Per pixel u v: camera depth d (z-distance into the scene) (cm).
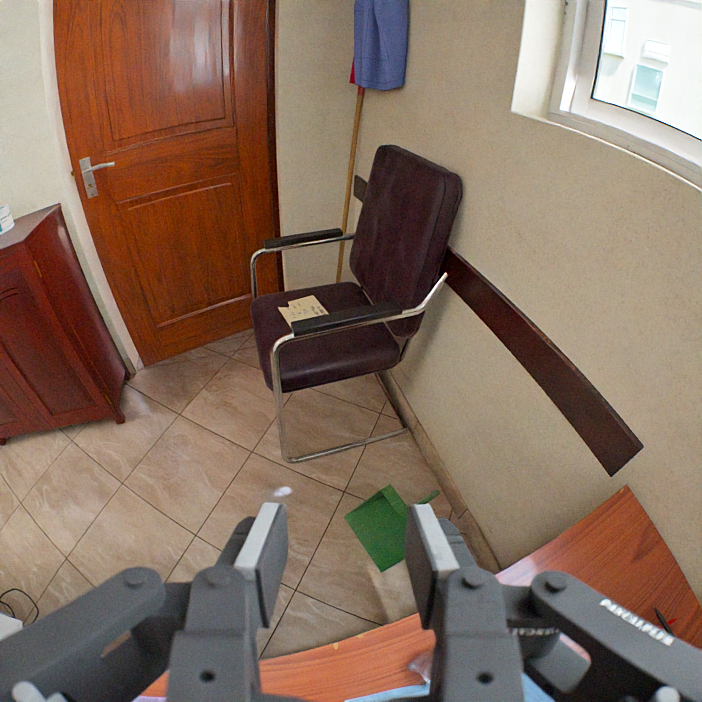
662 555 36.9
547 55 49.9
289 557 103.4
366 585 97.7
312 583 97.3
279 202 147.5
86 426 132.1
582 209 50.4
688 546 34.6
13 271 74.4
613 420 50.7
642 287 42.8
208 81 99.3
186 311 158.7
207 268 150.9
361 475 128.5
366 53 83.3
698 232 31.0
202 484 120.3
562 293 60.0
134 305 138.9
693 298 34.3
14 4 35.0
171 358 168.2
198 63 92.5
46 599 72.8
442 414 117.3
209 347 175.8
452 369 106.0
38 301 84.5
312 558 103.8
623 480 50.3
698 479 34.7
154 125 99.4
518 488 82.4
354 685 28.6
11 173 77.3
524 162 59.8
